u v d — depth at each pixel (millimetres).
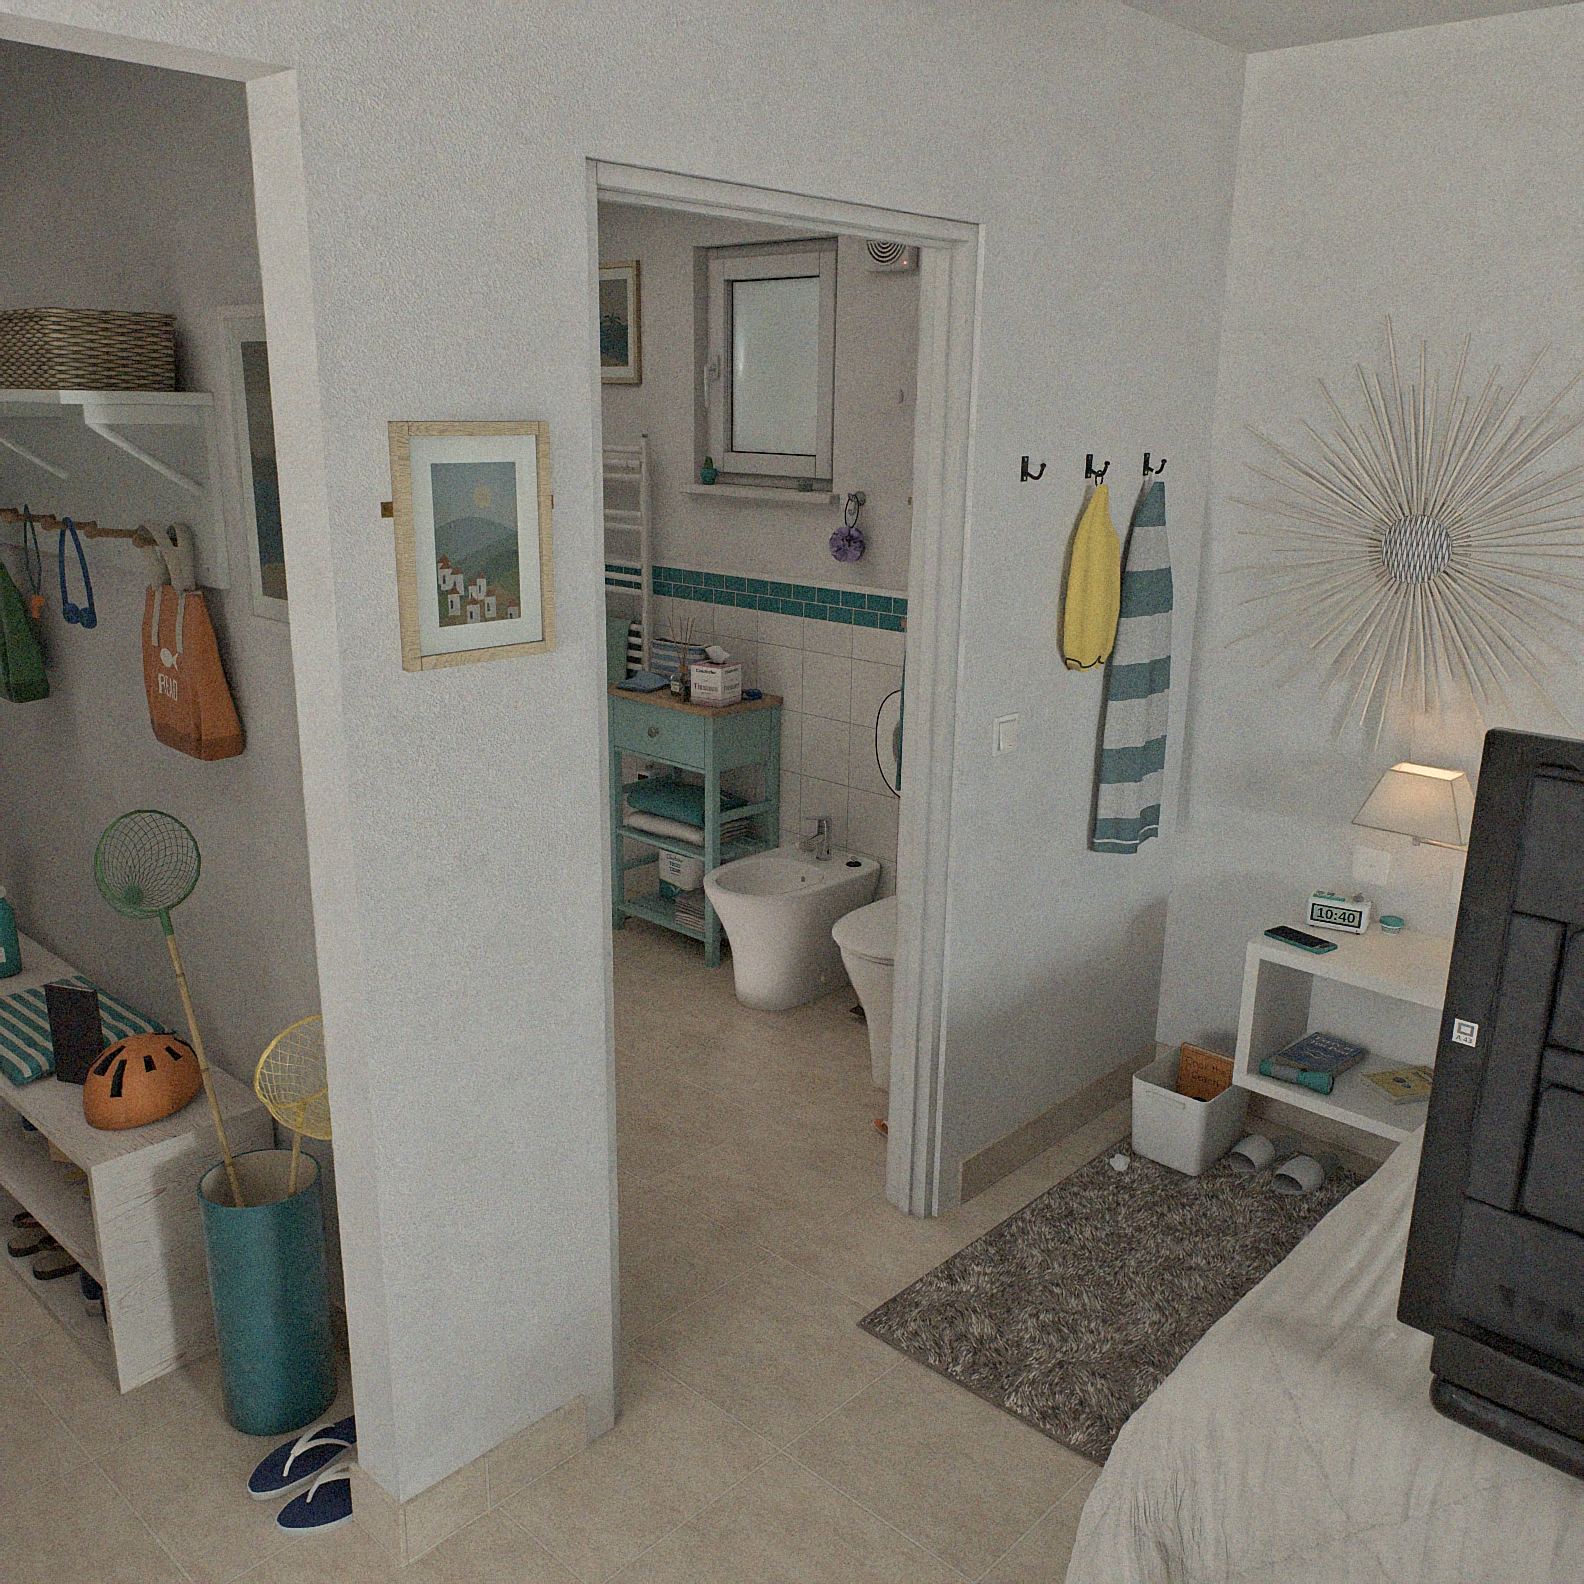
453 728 1956
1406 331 3025
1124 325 2994
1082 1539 1867
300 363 1735
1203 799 3562
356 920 1907
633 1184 3260
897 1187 3174
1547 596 2936
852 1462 2417
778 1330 2757
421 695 1908
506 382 1909
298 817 2395
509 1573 2177
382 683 1861
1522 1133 1258
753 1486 2360
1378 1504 1510
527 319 1913
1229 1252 3027
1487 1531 1438
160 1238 2544
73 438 2688
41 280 2694
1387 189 2997
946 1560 2216
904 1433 2487
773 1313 2808
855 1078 3789
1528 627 2961
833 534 4114
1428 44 2892
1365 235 3045
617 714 4591
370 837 1893
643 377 4659
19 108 2615
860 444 4094
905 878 2983
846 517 4181
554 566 2028
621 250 4616
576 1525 2272
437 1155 2083
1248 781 3469
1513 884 1237
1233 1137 3415
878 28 2290
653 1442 2455
